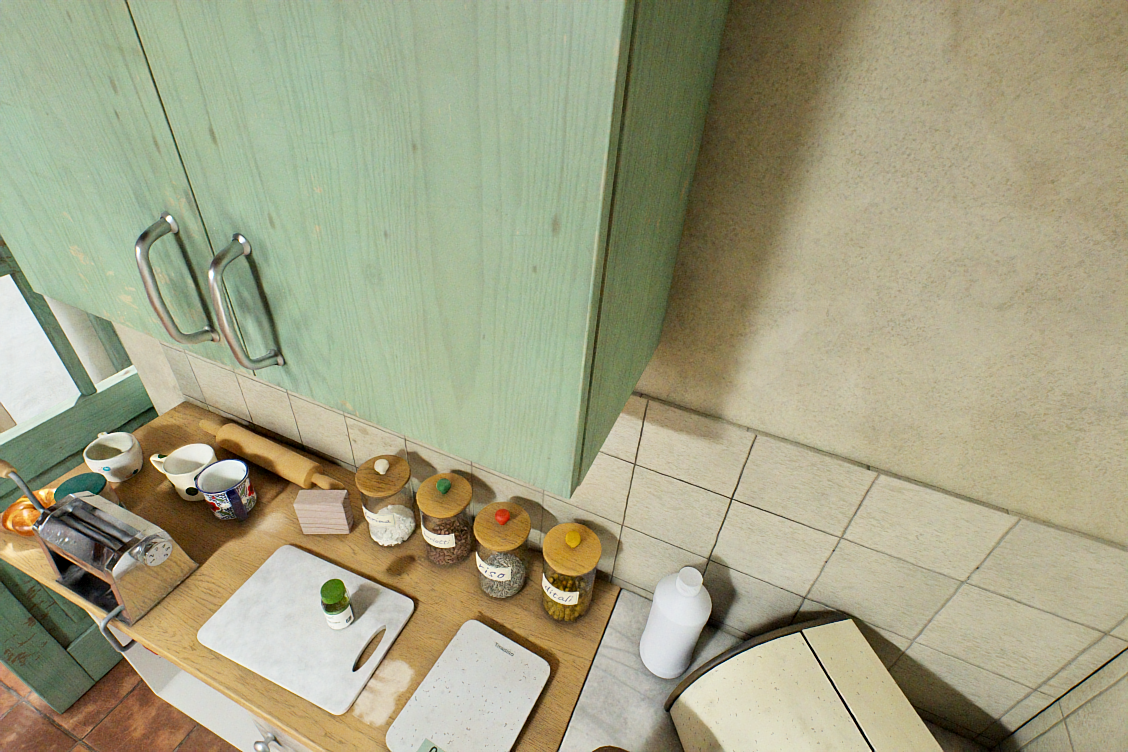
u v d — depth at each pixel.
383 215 0.422
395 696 0.869
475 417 0.504
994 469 0.639
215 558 1.042
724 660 0.803
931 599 0.761
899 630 0.815
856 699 0.731
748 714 0.749
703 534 0.878
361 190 0.418
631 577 1.016
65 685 1.573
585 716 0.862
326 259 0.474
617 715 0.866
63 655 1.541
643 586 1.015
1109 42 0.428
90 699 1.632
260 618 0.944
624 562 1.001
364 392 0.555
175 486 1.106
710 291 0.667
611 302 0.430
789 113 0.537
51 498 1.096
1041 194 0.492
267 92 0.406
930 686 0.849
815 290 0.616
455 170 0.375
